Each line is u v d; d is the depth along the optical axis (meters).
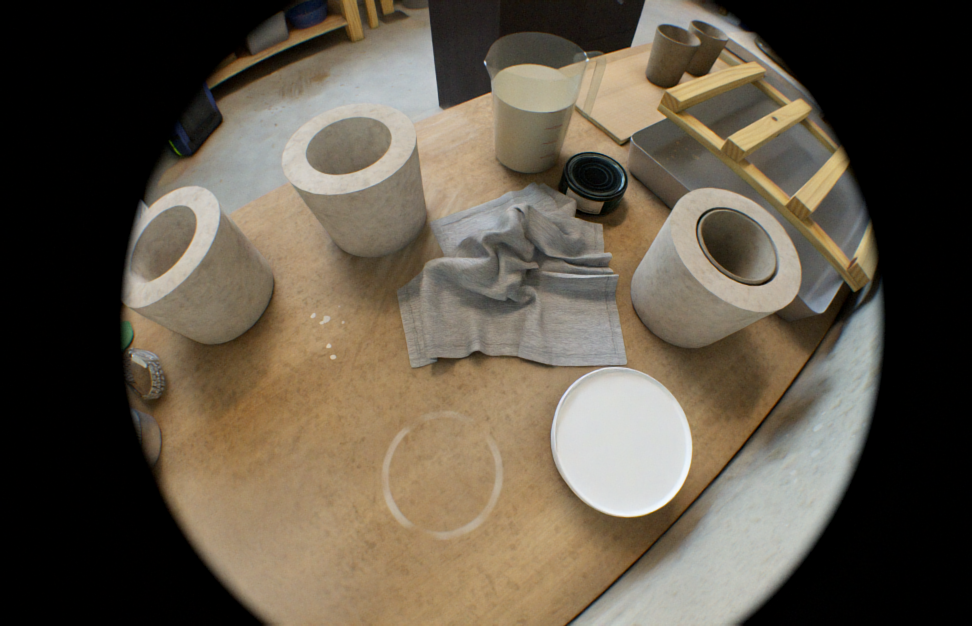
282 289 0.363
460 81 1.431
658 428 0.274
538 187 0.421
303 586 0.251
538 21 1.127
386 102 1.721
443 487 0.292
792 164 0.501
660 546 0.274
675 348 0.356
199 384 0.314
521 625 0.250
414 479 0.294
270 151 1.550
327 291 0.364
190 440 0.291
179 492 0.269
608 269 0.379
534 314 0.341
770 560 0.166
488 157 0.457
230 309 0.301
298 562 0.259
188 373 0.318
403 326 0.348
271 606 0.240
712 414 0.329
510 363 0.341
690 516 0.283
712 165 0.478
